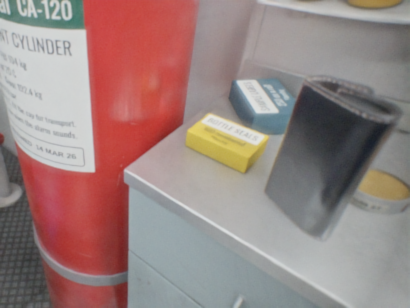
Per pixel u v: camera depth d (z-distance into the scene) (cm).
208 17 80.0
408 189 51.0
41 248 98.5
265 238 47.2
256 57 76.6
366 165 38.8
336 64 67.1
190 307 64.6
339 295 41.3
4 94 71.2
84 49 54.1
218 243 51.1
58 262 94.1
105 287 94.9
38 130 67.0
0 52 62.4
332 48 66.3
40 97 61.7
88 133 63.9
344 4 56.8
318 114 41.0
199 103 92.5
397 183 51.8
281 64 73.7
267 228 48.5
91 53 54.6
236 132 59.7
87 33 52.7
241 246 47.4
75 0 49.9
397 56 61.2
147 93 61.8
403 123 64.2
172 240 58.8
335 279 42.8
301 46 69.6
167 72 62.2
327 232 45.6
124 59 56.1
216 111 71.3
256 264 47.0
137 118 64.0
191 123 68.2
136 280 74.8
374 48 62.4
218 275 54.6
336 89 40.9
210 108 72.2
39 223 90.1
